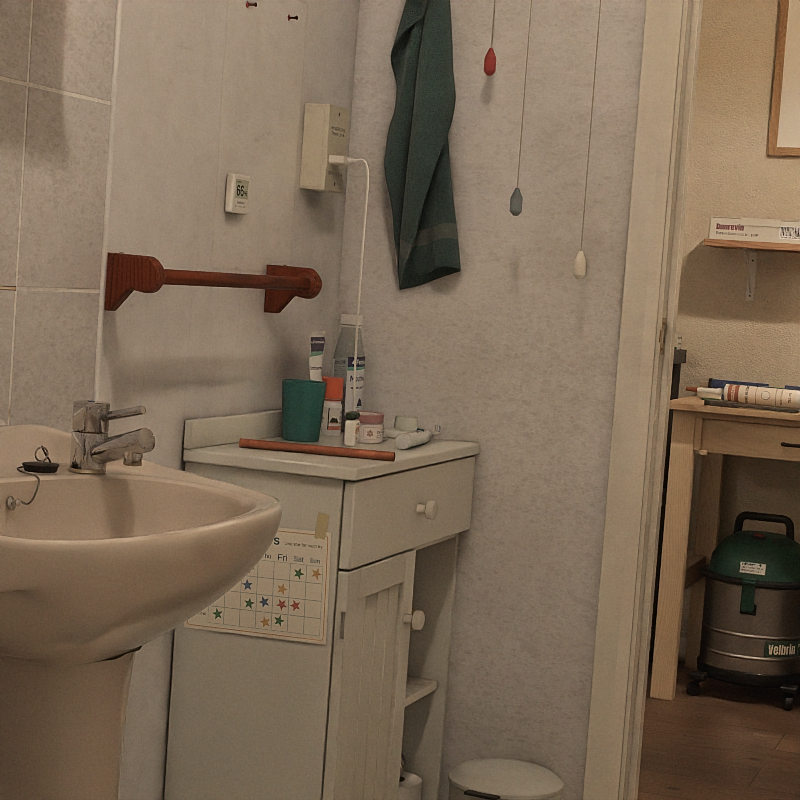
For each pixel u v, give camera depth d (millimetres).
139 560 1787
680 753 4355
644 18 3078
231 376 2904
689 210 5391
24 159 2266
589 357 3136
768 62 5291
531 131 3157
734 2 5319
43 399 2358
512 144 3170
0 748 1953
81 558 1735
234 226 2865
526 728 3204
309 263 3158
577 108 3126
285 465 2695
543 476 3174
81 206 2403
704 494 5334
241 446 2830
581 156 3127
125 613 1824
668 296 3122
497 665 3219
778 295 5308
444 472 3052
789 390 4925
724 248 5332
